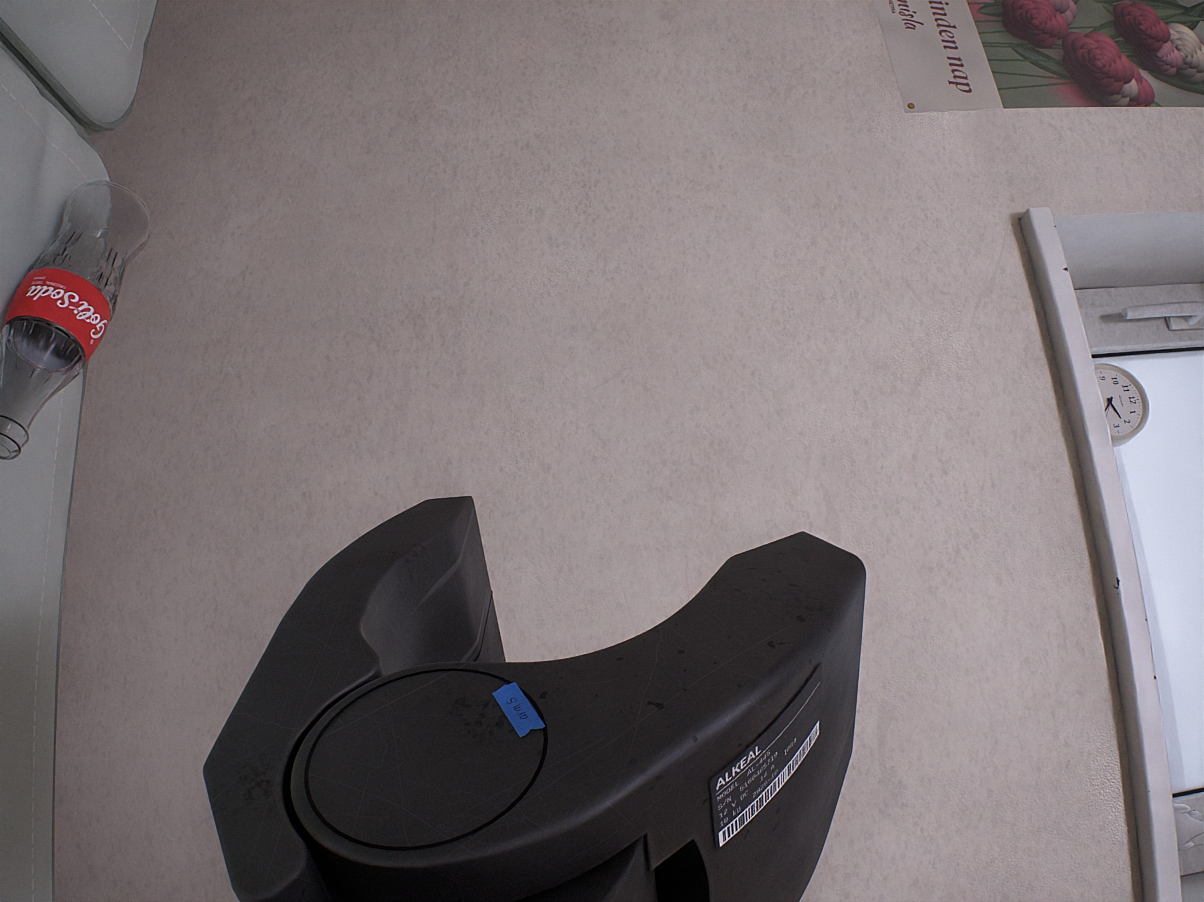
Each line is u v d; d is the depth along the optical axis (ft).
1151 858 2.382
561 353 3.161
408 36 3.690
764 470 2.963
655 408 3.066
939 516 2.858
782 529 2.898
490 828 0.370
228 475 3.147
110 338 3.380
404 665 0.594
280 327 3.308
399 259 3.344
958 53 3.403
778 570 0.554
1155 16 3.394
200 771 2.833
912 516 2.867
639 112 3.445
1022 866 2.499
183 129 3.669
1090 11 3.424
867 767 2.646
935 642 2.738
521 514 2.999
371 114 3.575
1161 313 3.438
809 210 3.242
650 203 3.312
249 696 0.465
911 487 2.896
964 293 3.085
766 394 3.042
